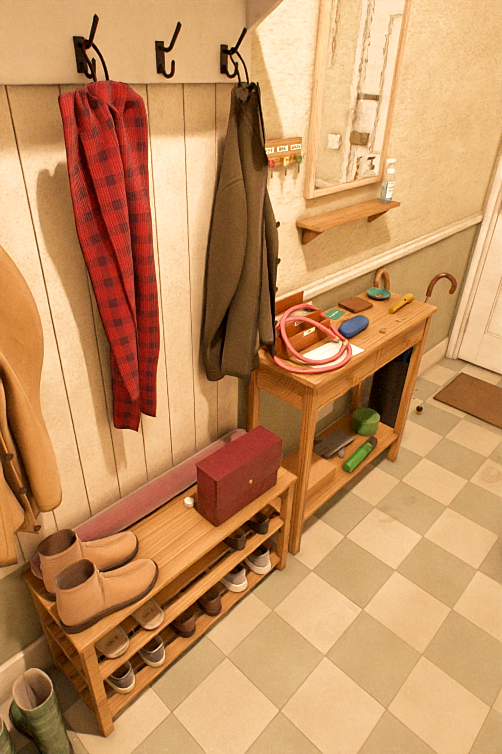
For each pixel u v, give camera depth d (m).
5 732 1.138
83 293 1.137
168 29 1.023
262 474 1.538
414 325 1.915
